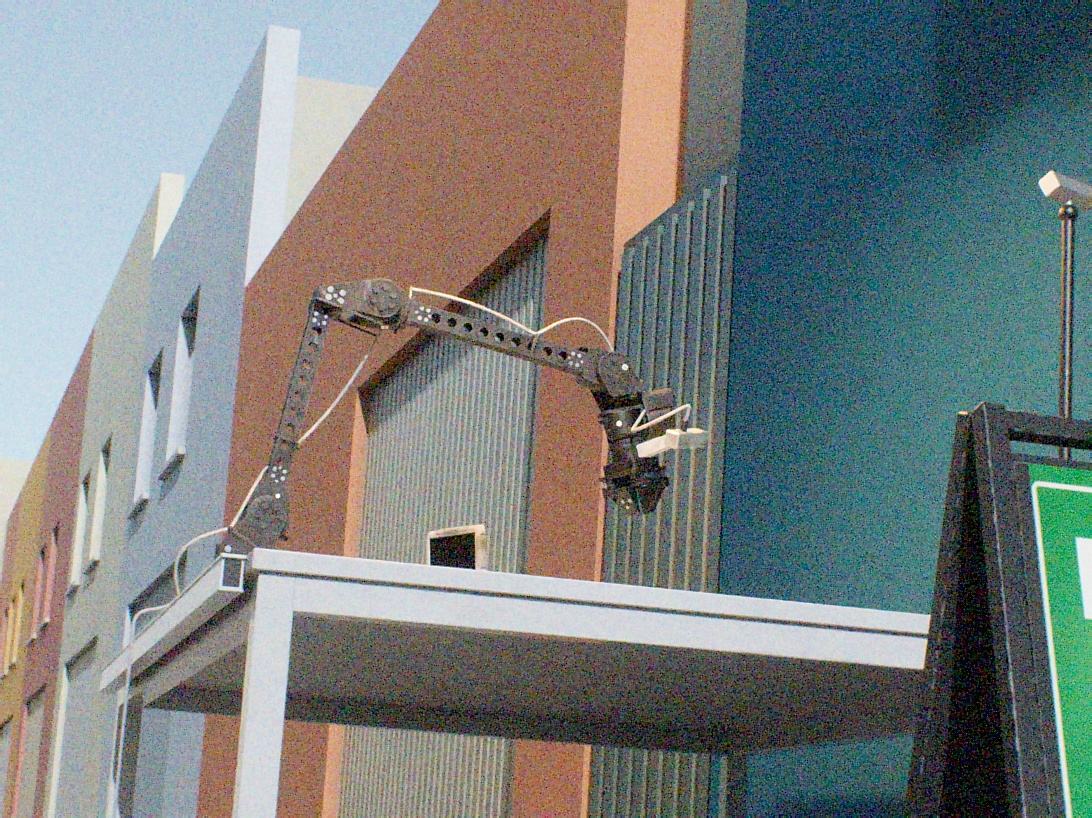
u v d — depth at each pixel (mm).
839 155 4992
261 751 2691
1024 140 4145
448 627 2797
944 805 2232
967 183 4354
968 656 2230
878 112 4811
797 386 5069
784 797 4863
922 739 2214
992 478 2143
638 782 5815
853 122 4937
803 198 5169
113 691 4361
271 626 2721
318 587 2745
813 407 4964
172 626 3233
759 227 5422
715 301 5689
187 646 3383
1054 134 4036
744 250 5503
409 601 2772
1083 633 2111
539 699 4224
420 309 3677
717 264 5709
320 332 3658
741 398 5402
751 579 5200
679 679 3702
